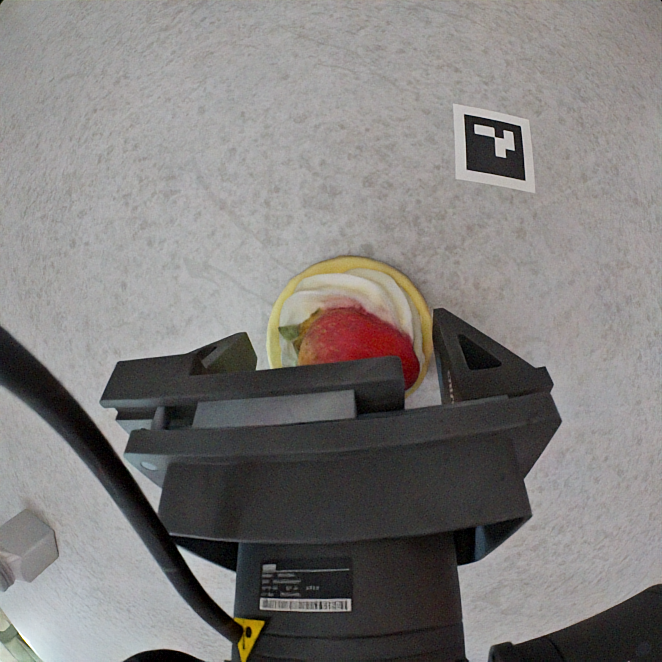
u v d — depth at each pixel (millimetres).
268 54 172
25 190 195
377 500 64
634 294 170
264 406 83
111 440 207
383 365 83
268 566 61
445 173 174
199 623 224
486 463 64
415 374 130
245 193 183
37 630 288
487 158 171
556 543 192
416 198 177
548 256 174
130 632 240
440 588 58
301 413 80
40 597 258
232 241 187
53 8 172
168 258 191
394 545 61
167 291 193
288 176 181
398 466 68
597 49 148
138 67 178
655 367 173
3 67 184
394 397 85
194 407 94
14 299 205
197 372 96
